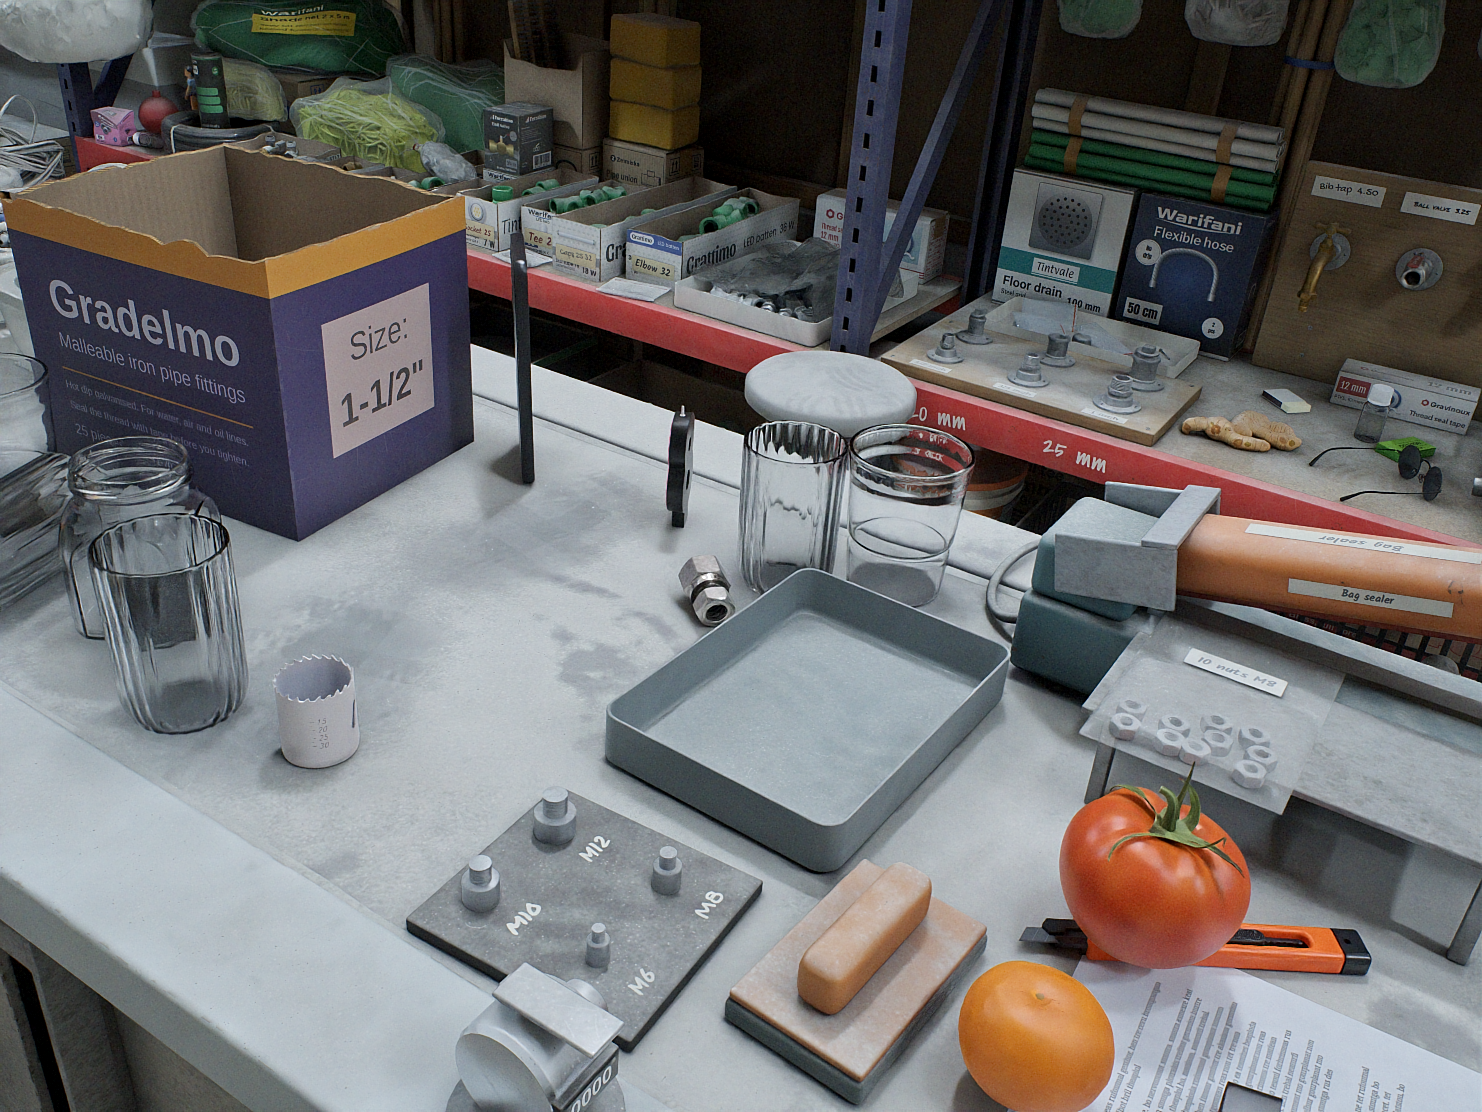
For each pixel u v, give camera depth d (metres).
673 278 2.498
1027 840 0.658
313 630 0.777
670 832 0.646
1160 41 2.545
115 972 0.558
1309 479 1.959
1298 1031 0.564
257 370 0.812
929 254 2.629
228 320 0.804
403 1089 0.503
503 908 0.584
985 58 2.745
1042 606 0.750
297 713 0.651
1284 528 0.700
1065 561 0.726
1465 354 2.172
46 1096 0.749
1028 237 2.490
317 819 0.638
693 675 0.744
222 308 0.802
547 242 2.631
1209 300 2.350
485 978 0.560
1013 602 0.857
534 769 0.680
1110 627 0.732
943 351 2.222
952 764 0.707
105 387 0.886
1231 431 2.037
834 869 0.626
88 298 0.854
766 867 0.629
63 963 0.588
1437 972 0.600
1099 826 0.560
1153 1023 0.562
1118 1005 0.570
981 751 0.718
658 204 2.798
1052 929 0.596
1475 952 0.612
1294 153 2.322
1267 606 0.710
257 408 0.827
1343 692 0.688
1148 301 2.413
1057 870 0.641
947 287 2.645
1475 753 0.643
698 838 0.643
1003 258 2.533
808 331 2.289
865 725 0.728
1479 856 0.577
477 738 0.699
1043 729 0.739
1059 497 2.423
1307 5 2.231
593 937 0.553
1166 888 0.536
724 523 0.925
